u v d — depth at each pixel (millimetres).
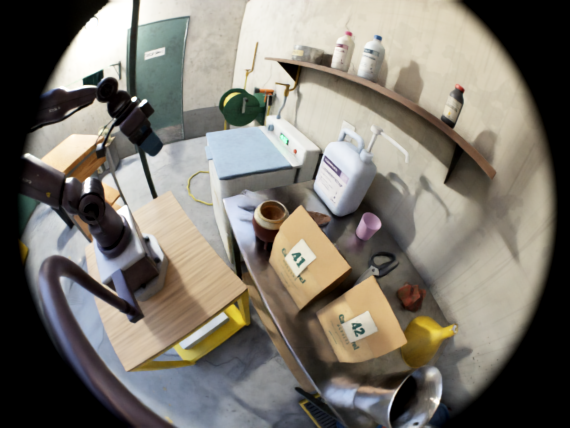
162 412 348
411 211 583
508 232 210
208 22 1255
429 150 456
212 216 1631
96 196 216
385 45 411
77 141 591
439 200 463
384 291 495
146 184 1740
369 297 294
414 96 429
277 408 611
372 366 316
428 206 510
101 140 634
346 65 527
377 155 672
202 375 699
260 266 506
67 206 152
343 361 313
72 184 158
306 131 1055
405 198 599
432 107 385
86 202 193
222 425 425
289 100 1118
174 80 1719
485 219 296
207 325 796
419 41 284
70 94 78
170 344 321
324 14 545
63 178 134
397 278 532
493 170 169
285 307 434
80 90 92
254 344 962
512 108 120
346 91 697
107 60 803
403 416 126
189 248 553
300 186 773
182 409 433
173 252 528
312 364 327
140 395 373
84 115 1054
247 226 593
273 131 1118
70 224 959
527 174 131
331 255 340
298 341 371
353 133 566
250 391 691
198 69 1788
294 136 966
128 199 1533
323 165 668
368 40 459
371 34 428
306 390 615
